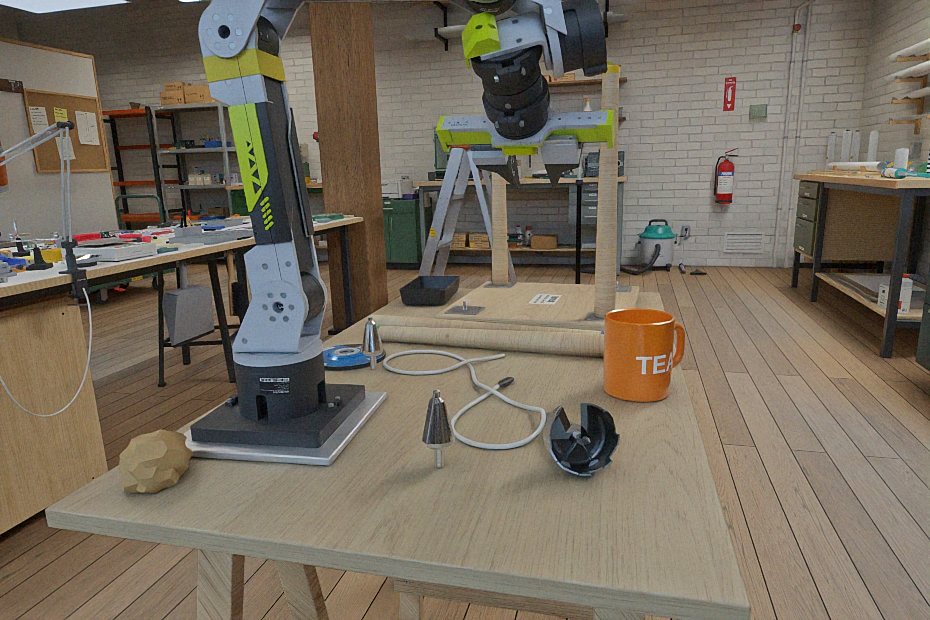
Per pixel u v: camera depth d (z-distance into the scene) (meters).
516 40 0.540
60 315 1.853
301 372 0.635
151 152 6.987
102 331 4.157
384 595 1.491
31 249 2.371
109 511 0.515
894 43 4.775
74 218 5.366
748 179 5.798
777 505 1.830
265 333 0.625
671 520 0.479
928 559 1.566
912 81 4.247
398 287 5.419
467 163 3.702
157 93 7.266
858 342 3.419
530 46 0.536
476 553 0.445
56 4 6.209
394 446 0.621
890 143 4.785
